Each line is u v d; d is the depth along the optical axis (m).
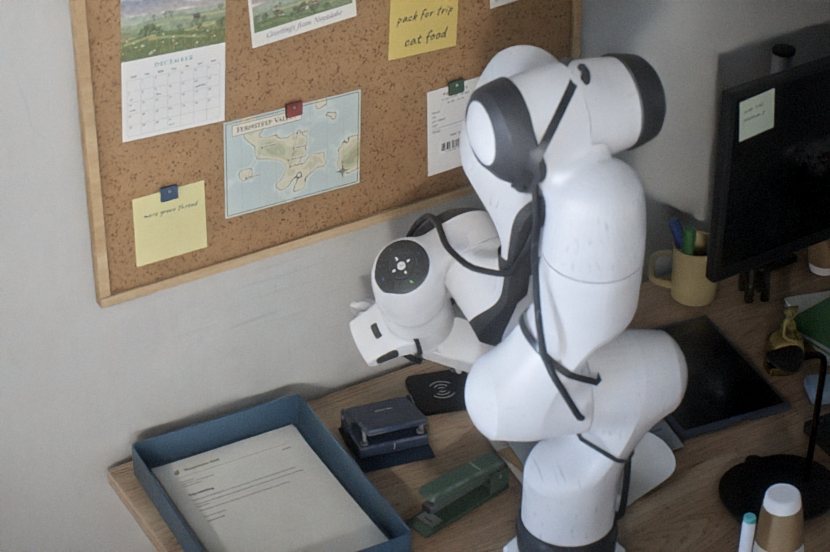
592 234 1.911
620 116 1.944
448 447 2.523
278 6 2.358
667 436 2.499
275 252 2.503
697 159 2.835
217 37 2.335
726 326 2.736
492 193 2.129
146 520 2.417
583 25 2.622
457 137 2.574
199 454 2.518
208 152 2.397
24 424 2.451
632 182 1.916
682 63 2.740
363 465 2.490
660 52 2.711
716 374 2.617
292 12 2.371
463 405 2.592
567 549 2.122
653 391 2.045
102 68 2.278
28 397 2.437
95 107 2.295
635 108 1.951
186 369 2.538
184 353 2.525
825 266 2.824
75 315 2.420
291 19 2.374
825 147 2.605
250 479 2.468
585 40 2.634
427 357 2.466
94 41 2.258
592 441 2.088
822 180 2.631
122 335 2.467
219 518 2.400
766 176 2.571
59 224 2.354
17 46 2.230
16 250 2.340
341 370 2.667
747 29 2.776
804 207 2.635
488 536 2.355
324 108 2.451
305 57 2.408
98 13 2.246
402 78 2.493
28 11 2.219
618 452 2.072
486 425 2.045
